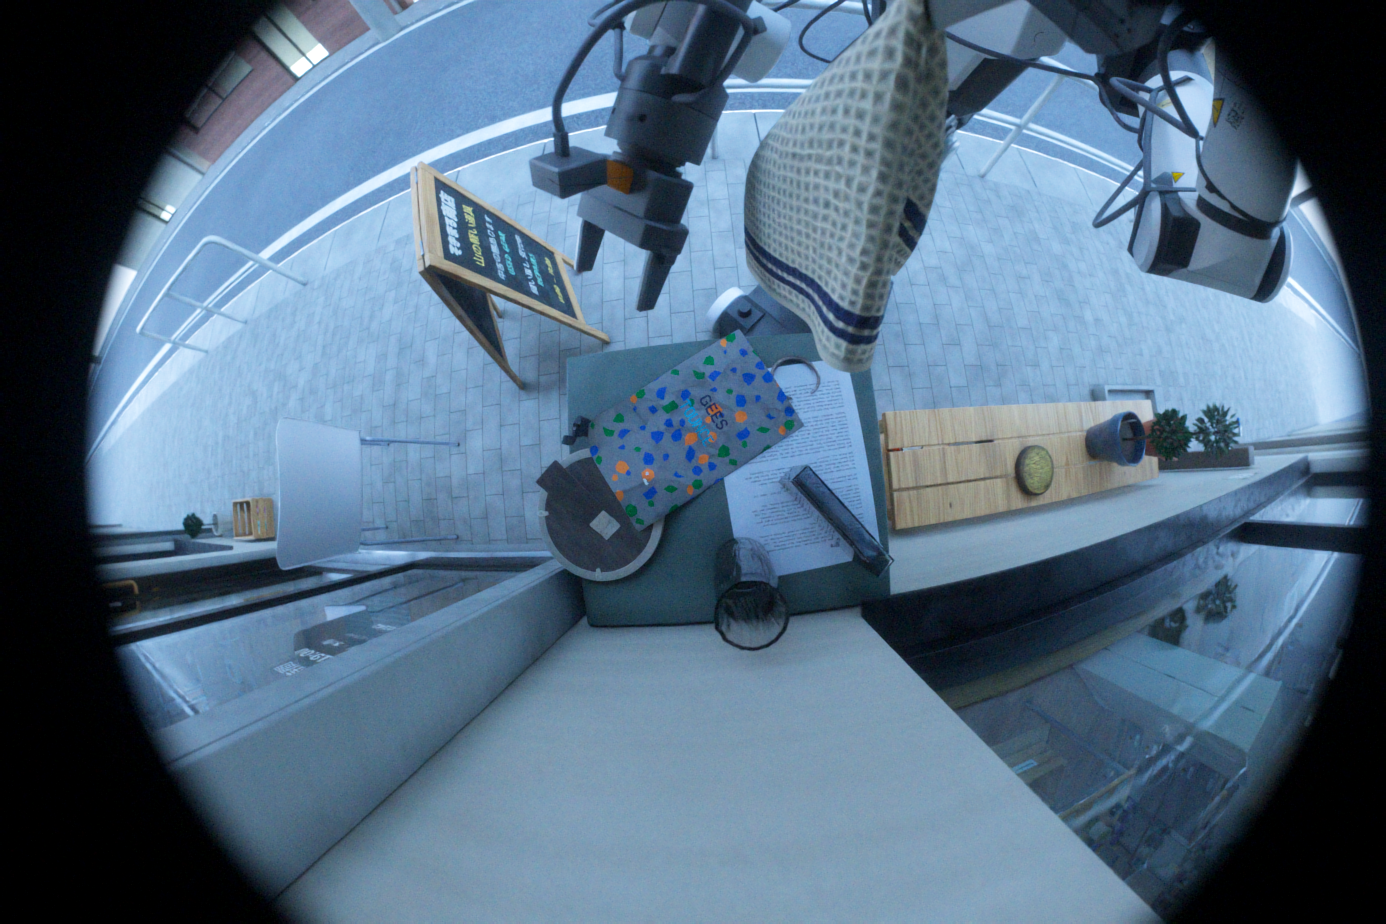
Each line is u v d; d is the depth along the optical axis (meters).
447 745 0.210
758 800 0.180
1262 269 0.084
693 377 0.520
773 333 1.268
